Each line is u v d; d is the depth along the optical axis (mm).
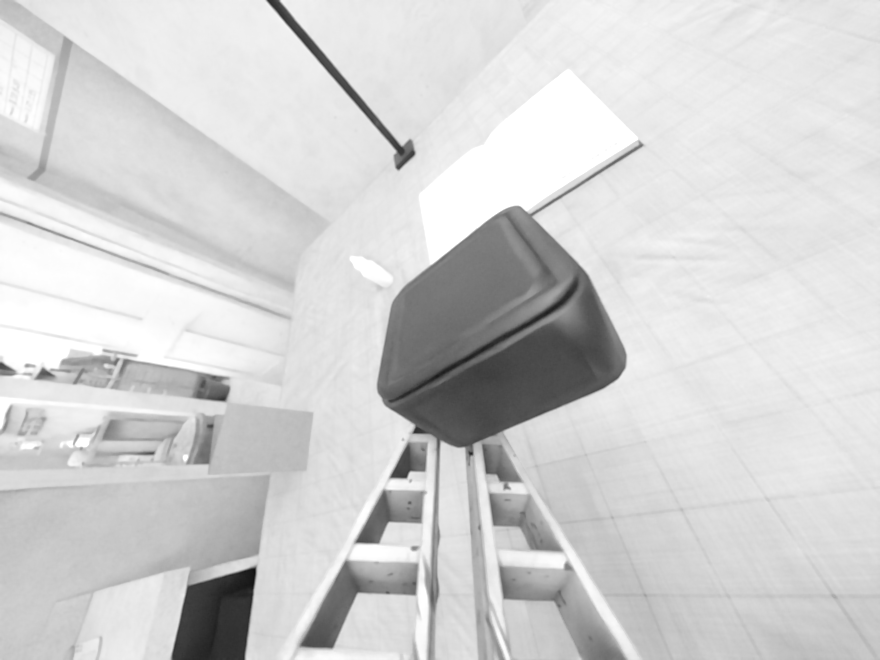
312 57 864
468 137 529
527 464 275
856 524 158
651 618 193
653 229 275
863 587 151
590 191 332
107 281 1237
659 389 232
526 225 75
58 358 3242
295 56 855
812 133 226
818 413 179
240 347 1817
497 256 75
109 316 1393
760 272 217
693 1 332
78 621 638
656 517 208
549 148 377
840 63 230
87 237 1080
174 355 1782
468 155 487
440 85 988
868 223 192
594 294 54
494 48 936
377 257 590
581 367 60
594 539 225
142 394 2546
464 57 939
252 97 911
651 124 313
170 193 1136
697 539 192
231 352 1868
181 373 3640
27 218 996
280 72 877
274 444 467
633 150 313
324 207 1266
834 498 165
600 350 58
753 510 182
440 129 606
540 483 262
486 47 930
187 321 1524
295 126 998
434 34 879
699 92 292
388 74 934
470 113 553
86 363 3230
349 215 759
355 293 597
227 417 427
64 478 717
